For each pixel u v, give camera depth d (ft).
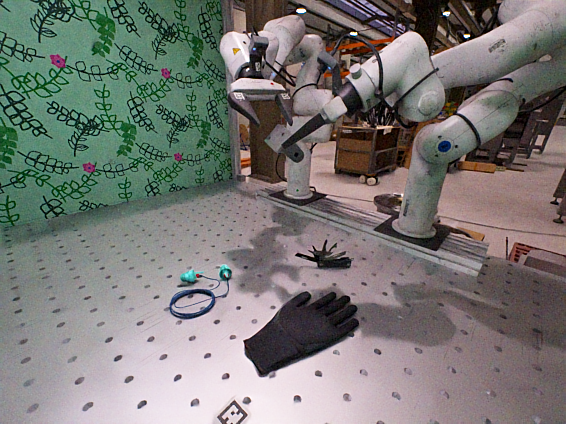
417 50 1.374
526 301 1.841
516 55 1.415
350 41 31.192
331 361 1.369
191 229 2.801
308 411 1.140
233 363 1.346
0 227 2.709
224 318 1.631
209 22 3.691
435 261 2.282
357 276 2.074
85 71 2.856
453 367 1.352
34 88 2.606
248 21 13.532
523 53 1.413
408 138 20.404
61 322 1.573
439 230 2.565
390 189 14.728
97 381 1.243
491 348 1.466
